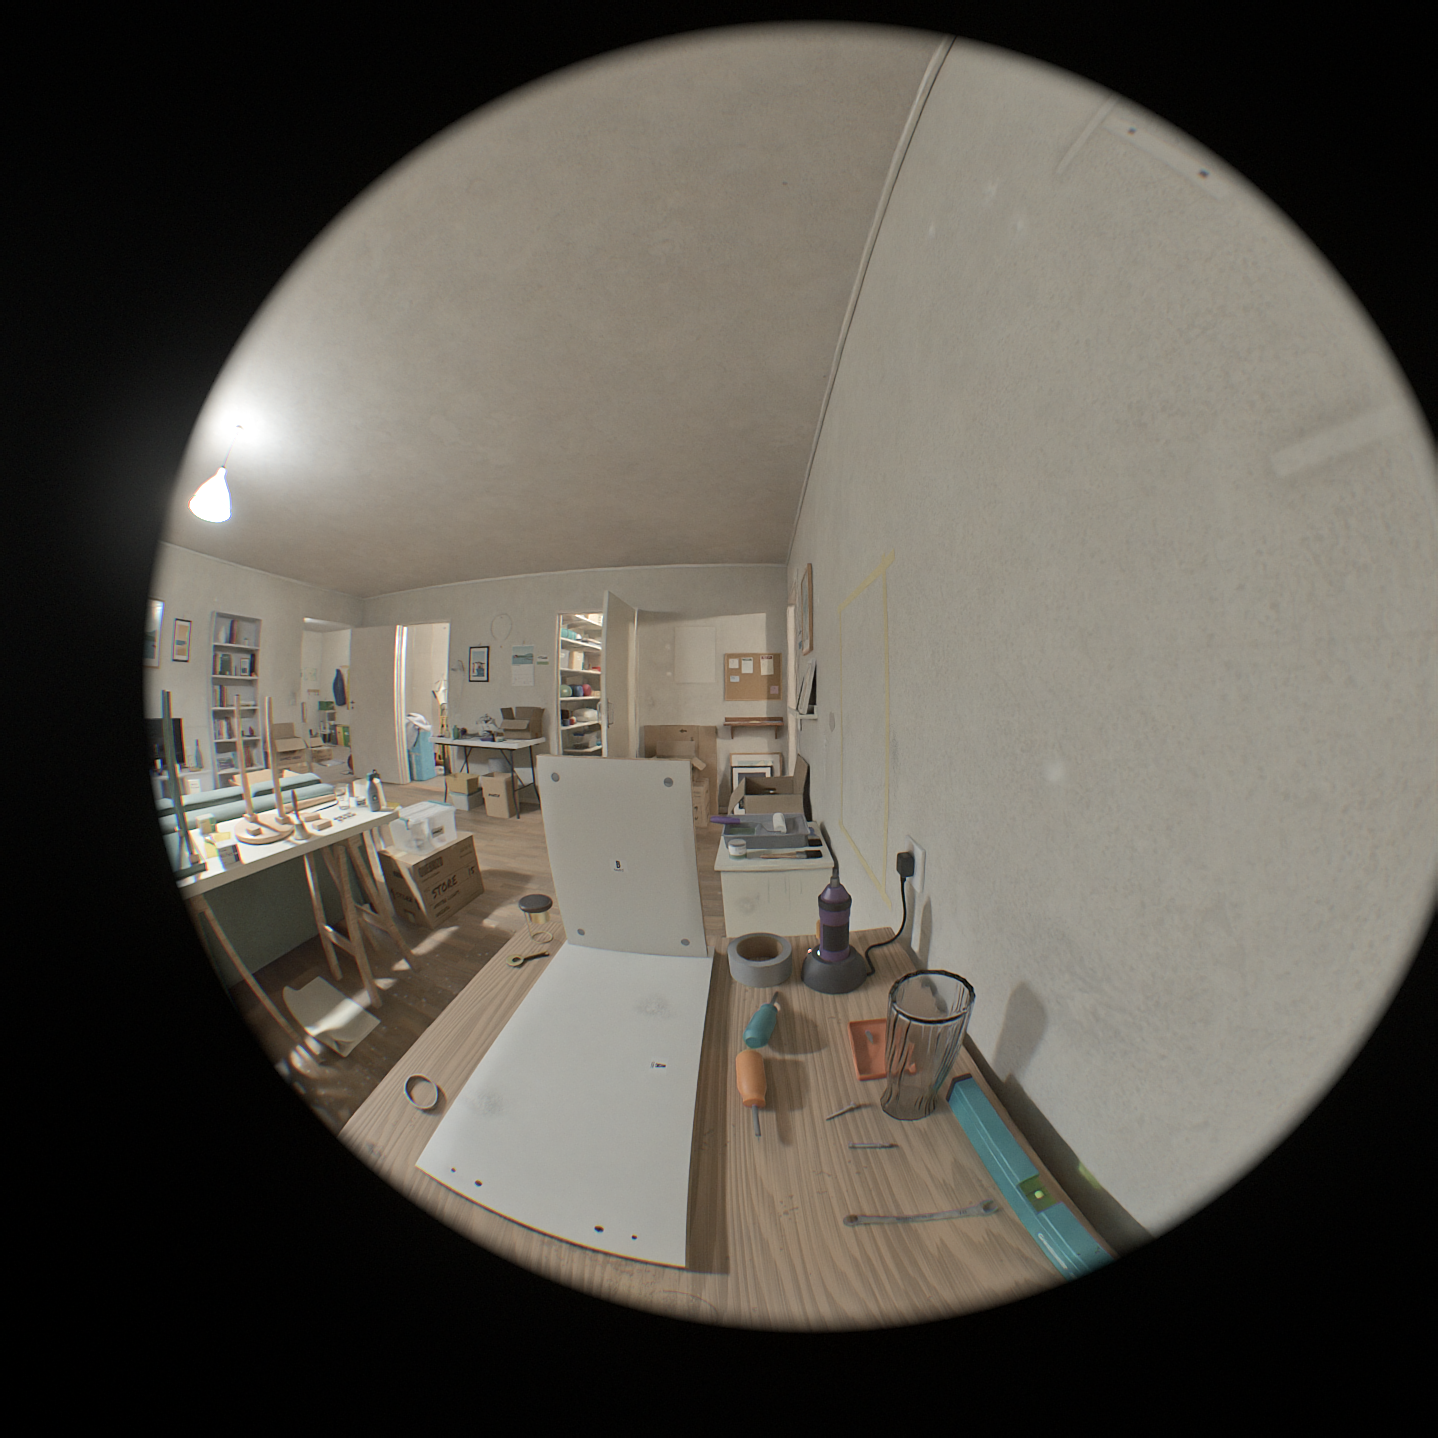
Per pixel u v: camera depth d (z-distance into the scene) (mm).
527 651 3712
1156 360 159
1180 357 137
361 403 713
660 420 1601
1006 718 425
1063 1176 113
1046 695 355
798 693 2887
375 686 3262
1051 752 344
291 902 454
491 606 3667
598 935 563
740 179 450
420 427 1094
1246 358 86
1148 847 213
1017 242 236
